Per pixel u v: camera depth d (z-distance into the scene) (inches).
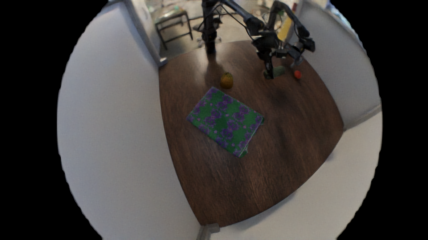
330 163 12.00
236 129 17.18
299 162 15.23
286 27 51.27
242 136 16.87
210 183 15.02
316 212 5.29
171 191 11.40
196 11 83.30
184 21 94.01
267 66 14.99
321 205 5.64
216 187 14.79
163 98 20.04
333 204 3.91
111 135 5.49
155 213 6.25
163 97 20.12
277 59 23.46
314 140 16.28
